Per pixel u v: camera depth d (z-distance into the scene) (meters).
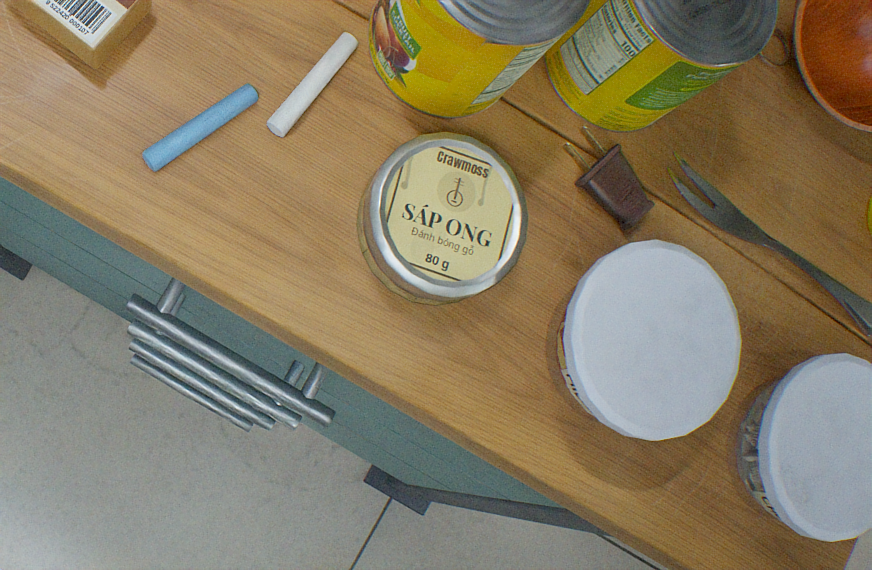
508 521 1.297
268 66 0.503
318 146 0.496
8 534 1.310
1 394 1.338
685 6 0.398
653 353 0.424
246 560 1.299
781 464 0.414
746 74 0.498
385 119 0.498
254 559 1.299
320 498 1.309
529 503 0.800
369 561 1.295
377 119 0.498
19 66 0.506
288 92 0.501
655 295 0.428
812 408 0.418
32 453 1.326
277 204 0.492
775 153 0.491
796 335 0.476
